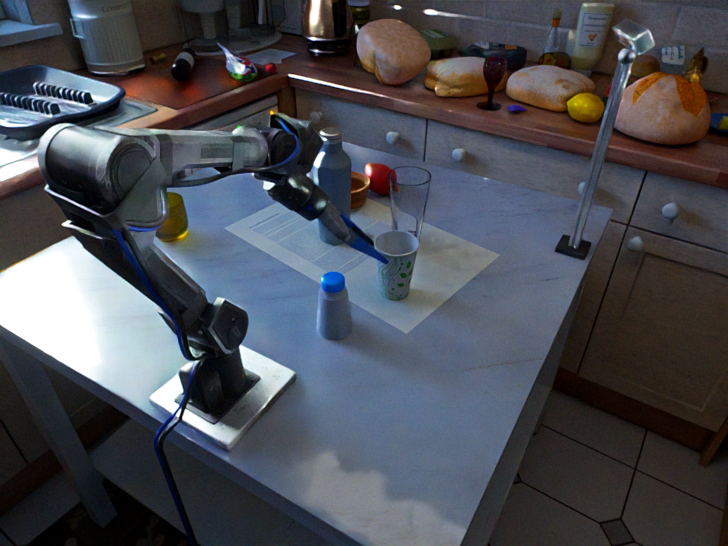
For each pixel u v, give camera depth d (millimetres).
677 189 1266
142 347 875
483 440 735
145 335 898
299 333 905
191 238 1139
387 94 1576
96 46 1639
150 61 1791
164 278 578
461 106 1497
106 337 894
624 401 1713
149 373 830
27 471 1490
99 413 1637
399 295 968
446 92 1544
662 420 1668
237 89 1604
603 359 1615
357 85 1642
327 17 1804
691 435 1636
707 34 1550
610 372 1631
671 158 1227
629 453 1646
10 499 1475
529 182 1468
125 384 812
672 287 1392
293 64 1821
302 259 1079
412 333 906
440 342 889
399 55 1541
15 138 1318
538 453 1644
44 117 1377
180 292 608
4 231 1175
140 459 1351
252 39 2071
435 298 982
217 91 1581
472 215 1224
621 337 1549
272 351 870
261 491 723
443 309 957
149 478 1309
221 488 1288
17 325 916
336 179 1026
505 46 1744
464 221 1203
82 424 1534
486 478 689
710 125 1347
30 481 1510
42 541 1411
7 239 1186
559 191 1433
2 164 1171
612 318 1528
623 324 1525
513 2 1800
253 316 939
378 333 906
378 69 1589
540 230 1174
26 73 1535
